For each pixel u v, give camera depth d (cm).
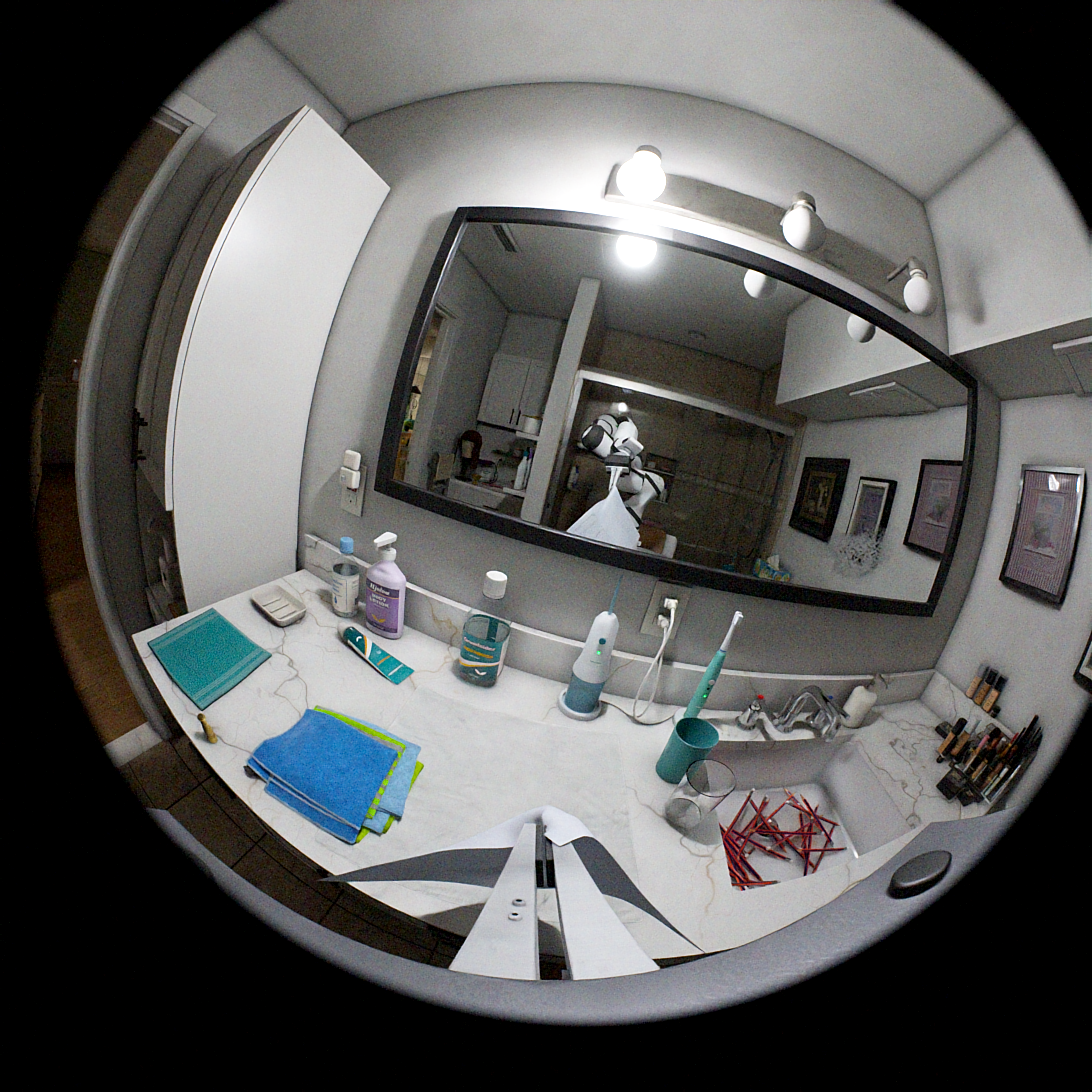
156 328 29.7
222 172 26.0
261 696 27.2
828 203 51.9
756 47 27.9
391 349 63.3
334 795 18.5
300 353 57.8
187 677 18.4
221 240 25.9
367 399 64.3
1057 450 23.4
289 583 57.8
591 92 55.5
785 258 54.5
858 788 33.8
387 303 63.0
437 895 12.2
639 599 60.7
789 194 53.0
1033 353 23.4
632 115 55.2
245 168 25.2
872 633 55.8
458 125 59.4
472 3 21.5
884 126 30.9
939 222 42.4
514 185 59.1
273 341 48.9
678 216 56.3
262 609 43.5
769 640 58.5
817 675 57.3
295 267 46.9
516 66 49.4
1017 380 34.7
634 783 37.1
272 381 52.0
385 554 56.2
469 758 35.9
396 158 61.6
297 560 68.6
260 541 55.1
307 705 31.6
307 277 51.4
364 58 32.1
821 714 50.2
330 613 55.9
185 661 20.4
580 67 49.4
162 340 27.7
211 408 37.2
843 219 51.8
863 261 50.2
